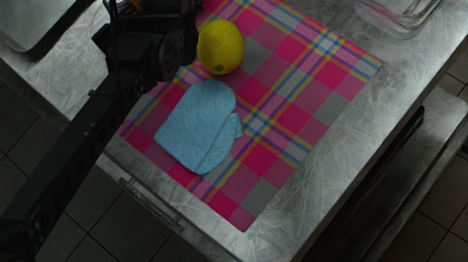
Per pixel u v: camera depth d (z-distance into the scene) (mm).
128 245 1825
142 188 1702
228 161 1066
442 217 1943
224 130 1084
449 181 1995
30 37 1142
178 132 1073
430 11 1225
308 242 1033
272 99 1122
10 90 2014
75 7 1180
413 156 1805
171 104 1103
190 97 1109
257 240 1012
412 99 1142
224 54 1082
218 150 1070
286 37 1178
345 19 1205
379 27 1202
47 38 1145
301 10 1208
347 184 1066
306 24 1193
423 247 1899
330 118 1114
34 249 542
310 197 1051
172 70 833
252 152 1076
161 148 1066
